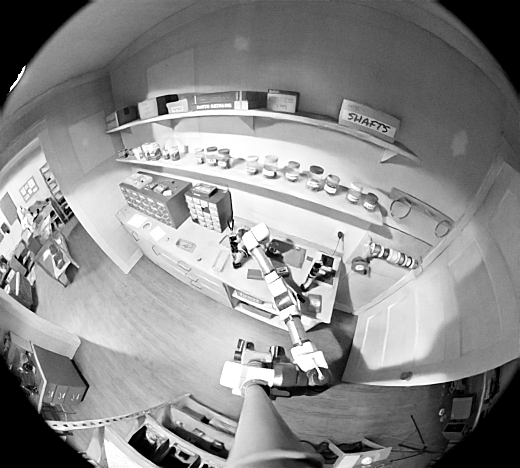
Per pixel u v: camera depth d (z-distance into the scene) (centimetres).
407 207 65.5
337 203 64.9
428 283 71.8
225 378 35.9
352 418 73.5
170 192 103.9
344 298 147.8
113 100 81.4
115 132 104.8
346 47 30.3
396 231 75.9
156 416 65.0
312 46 35.3
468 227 44.2
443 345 35.1
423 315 63.6
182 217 122.5
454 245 54.8
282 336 146.8
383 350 83.6
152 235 114.7
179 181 119.4
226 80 58.2
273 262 105.6
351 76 39.5
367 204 60.7
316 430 70.2
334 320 157.8
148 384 90.2
